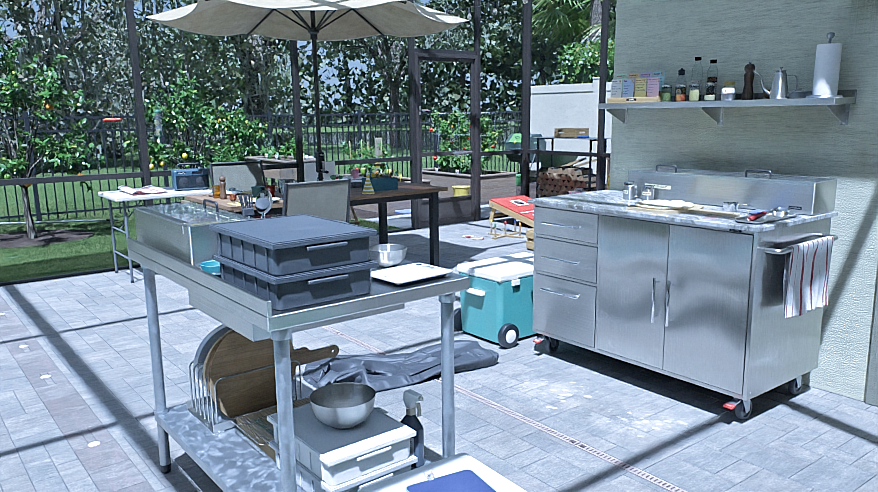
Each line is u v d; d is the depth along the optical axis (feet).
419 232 27.458
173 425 8.907
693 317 10.837
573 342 12.860
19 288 19.471
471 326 14.715
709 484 8.966
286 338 6.020
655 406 11.274
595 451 9.852
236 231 6.381
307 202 16.445
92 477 9.355
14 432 10.731
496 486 6.406
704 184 11.995
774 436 10.248
